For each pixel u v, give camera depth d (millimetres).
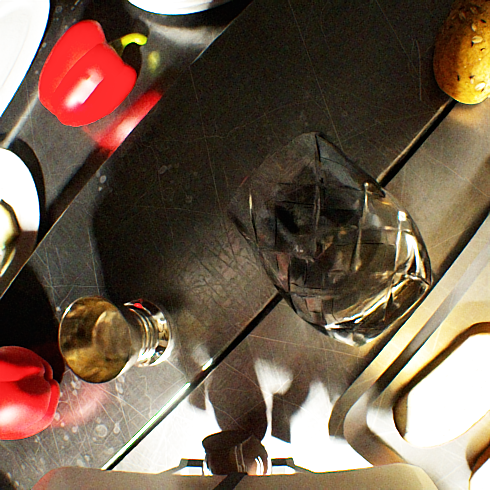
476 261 248
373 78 296
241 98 319
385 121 291
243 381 291
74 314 267
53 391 300
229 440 246
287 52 315
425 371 253
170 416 300
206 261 308
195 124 325
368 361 273
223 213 310
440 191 276
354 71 300
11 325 344
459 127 277
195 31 388
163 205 322
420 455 252
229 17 381
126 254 324
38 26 422
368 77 297
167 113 332
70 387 323
